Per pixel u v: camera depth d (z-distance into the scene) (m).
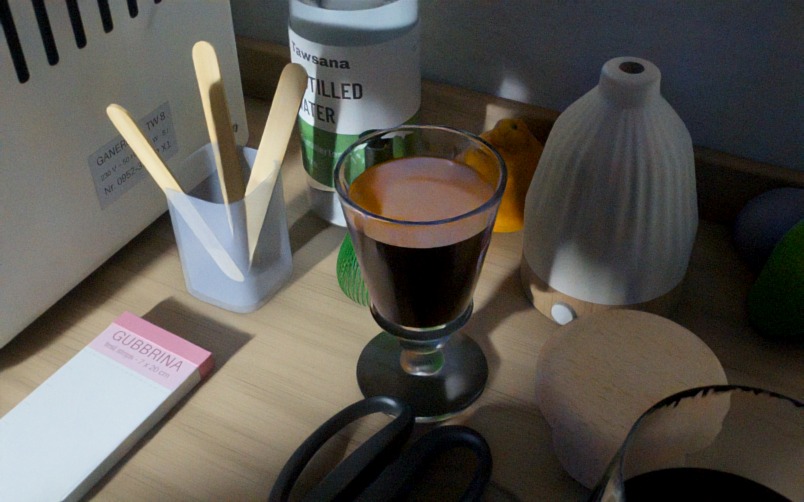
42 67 0.501
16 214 0.516
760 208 0.574
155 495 0.478
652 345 0.471
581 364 0.463
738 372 0.536
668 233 0.517
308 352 0.556
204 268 0.618
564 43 0.639
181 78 0.608
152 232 0.649
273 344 0.562
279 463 0.493
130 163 0.589
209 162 0.663
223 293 0.598
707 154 0.622
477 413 0.517
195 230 0.571
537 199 0.543
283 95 0.549
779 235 0.562
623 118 0.495
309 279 0.607
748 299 0.557
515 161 0.599
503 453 0.495
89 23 0.522
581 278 0.534
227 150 0.578
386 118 0.590
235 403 0.526
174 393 0.520
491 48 0.669
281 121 0.554
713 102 0.611
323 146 0.605
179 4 0.584
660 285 0.537
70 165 0.543
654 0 0.590
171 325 0.576
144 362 0.535
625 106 0.495
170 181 0.536
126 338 0.551
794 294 0.514
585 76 0.646
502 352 0.553
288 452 0.498
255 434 0.508
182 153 0.633
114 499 0.476
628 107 0.495
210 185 0.692
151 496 0.477
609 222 0.510
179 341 0.547
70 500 0.469
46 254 0.547
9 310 0.533
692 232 0.537
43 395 0.517
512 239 0.635
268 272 0.613
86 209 0.566
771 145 0.609
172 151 0.622
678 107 0.626
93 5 0.520
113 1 0.533
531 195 0.553
